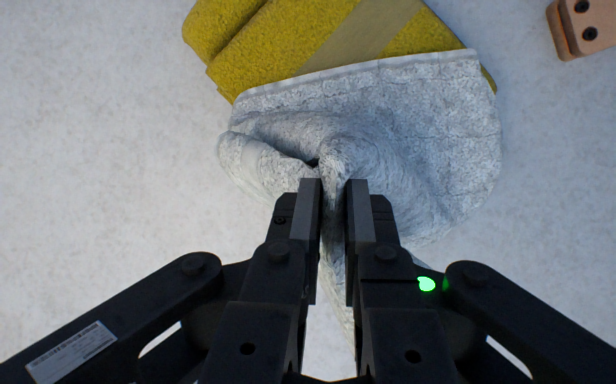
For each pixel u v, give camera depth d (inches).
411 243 13.64
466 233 14.70
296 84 11.96
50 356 2.49
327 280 6.99
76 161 14.92
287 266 3.28
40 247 15.29
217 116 14.58
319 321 15.21
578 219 14.51
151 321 2.76
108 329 2.69
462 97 11.65
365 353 2.69
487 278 3.03
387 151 6.24
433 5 13.95
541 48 13.97
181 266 3.29
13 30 14.52
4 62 14.64
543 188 14.44
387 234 4.02
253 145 7.27
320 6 11.87
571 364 2.41
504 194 14.51
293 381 2.42
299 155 7.05
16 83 14.70
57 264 15.34
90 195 15.03
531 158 14.35
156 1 14.25
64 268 15.34
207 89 14.50
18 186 15.09
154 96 14.58
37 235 15.25
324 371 15.40
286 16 11.93
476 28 13.98
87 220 15.13
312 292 4.02
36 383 2.33
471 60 11.37
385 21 11.85
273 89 11.98
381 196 4.72
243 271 3.53
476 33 13.99
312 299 4.07
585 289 14.75
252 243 15.00
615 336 14.89
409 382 2.10
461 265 3.26
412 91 11.77
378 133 6.59
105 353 2.52
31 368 2.41
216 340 2.36
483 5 13.89
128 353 2.68
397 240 3.92
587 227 14.53
